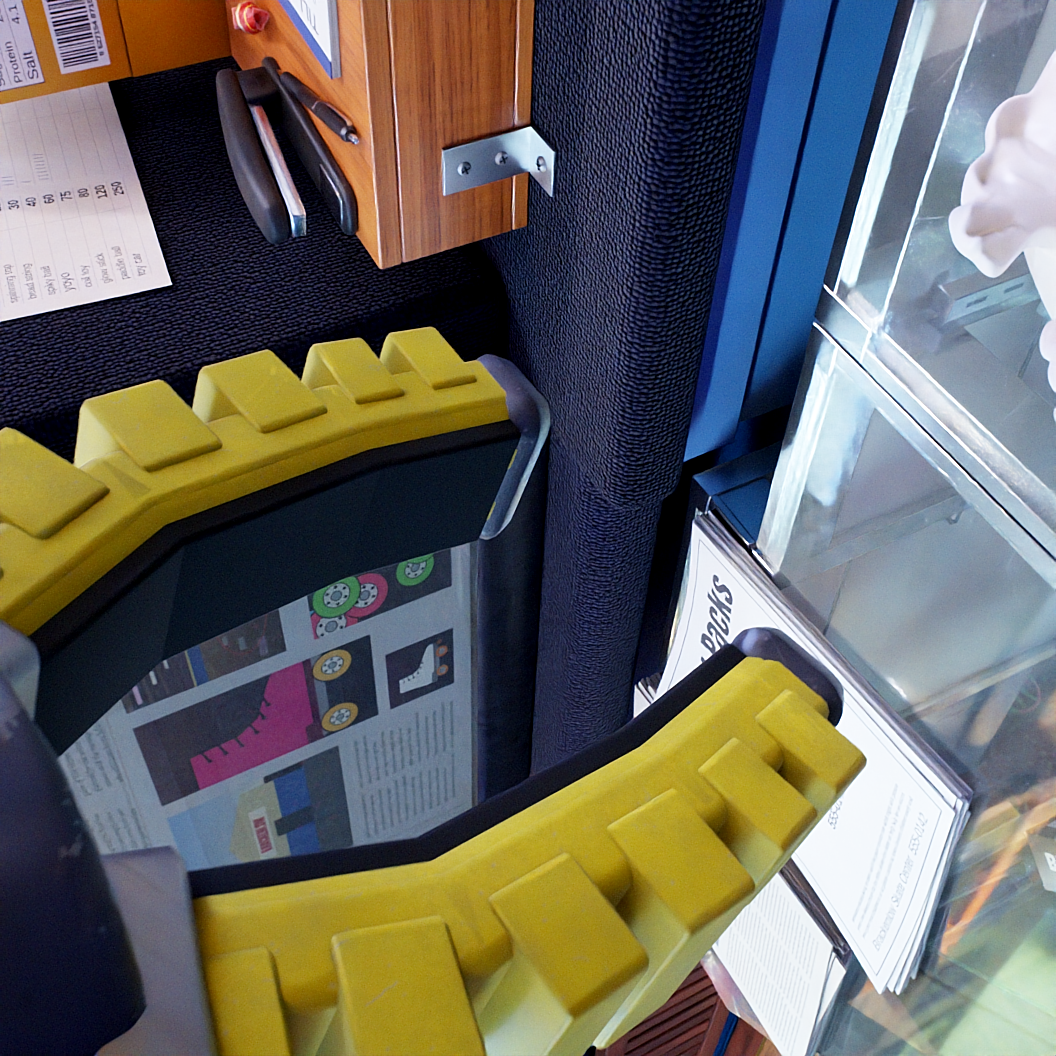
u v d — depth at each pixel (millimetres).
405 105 739
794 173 802
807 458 811
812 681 135
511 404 153
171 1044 86
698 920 109
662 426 834
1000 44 588
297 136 854
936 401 679
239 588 136
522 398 154
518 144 795
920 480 917
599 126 717
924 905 836
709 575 949
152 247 920
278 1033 91
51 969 82
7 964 81
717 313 837
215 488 128
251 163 810
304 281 908
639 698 1138
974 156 636
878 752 816
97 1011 84
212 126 1027
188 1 921
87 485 121
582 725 1189
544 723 1247
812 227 847
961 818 769
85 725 125
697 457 1251
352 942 97
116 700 129
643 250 726
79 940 83
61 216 944
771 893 1022
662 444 849
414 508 150
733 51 641
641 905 112
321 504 136
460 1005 96
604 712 1182
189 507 126
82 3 886
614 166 717
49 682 112
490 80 755
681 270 736
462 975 99
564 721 1196
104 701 126
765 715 129
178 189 972
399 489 145
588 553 1000
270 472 132
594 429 866
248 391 138
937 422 673
